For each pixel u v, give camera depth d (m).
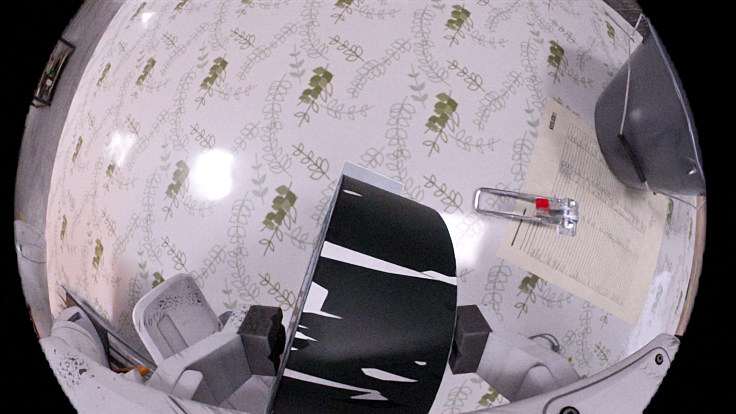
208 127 0.435
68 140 0.467
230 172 0.426
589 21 0.410
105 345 0.375
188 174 0.431
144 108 0.448
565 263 0.386
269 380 0.236
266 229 0.417
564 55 0.408
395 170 0.412
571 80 0.405
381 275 0.079
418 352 0.073
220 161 0.429
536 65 0.410
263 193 0.421
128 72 0.461
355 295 0.074
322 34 0.434
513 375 0.065
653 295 0.364
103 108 0.460
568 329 0.378
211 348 0.063
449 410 0.382
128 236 0.432
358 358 0.069
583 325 0.376
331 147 0.419
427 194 0.407
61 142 0.471
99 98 0.464
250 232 0.418
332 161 0.418
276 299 0.409
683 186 0.200
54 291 0.445
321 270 0.075
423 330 0.075
